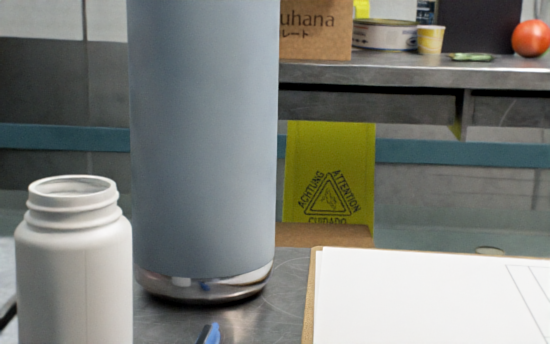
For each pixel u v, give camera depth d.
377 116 1.731
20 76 3.257
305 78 1.599
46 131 3.285
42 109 3.286
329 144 2.364
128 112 3.277
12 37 3.222
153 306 0.440
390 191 3.320
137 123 0.425
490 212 3.326
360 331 0.408
